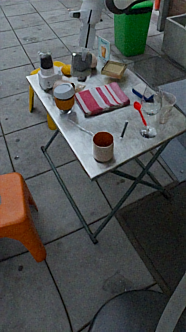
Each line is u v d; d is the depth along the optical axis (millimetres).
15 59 2666
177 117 1254
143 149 1094
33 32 3163
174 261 1232
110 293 1106
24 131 1897
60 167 1665
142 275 1178
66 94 1176
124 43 2696
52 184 1568
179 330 956
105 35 3163
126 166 1686
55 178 1601
